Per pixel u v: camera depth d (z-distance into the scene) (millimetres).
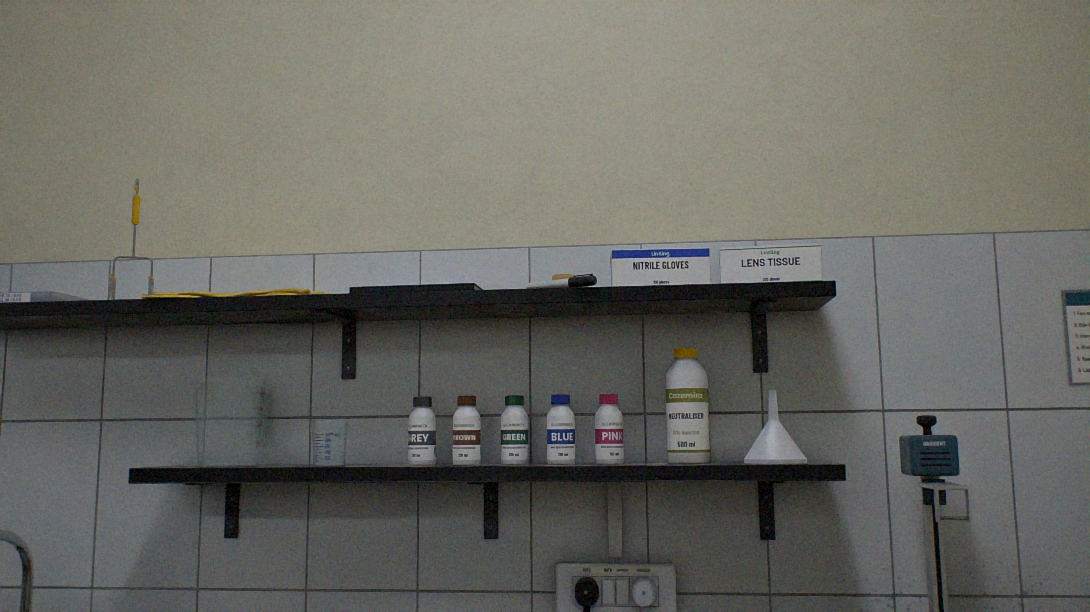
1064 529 1543
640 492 1626
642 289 1496
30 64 1882
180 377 1749
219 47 1841
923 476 1470
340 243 1758
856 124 1680
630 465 1462
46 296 1638
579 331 1677
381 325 1719
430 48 1791
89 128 1848
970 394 1588
